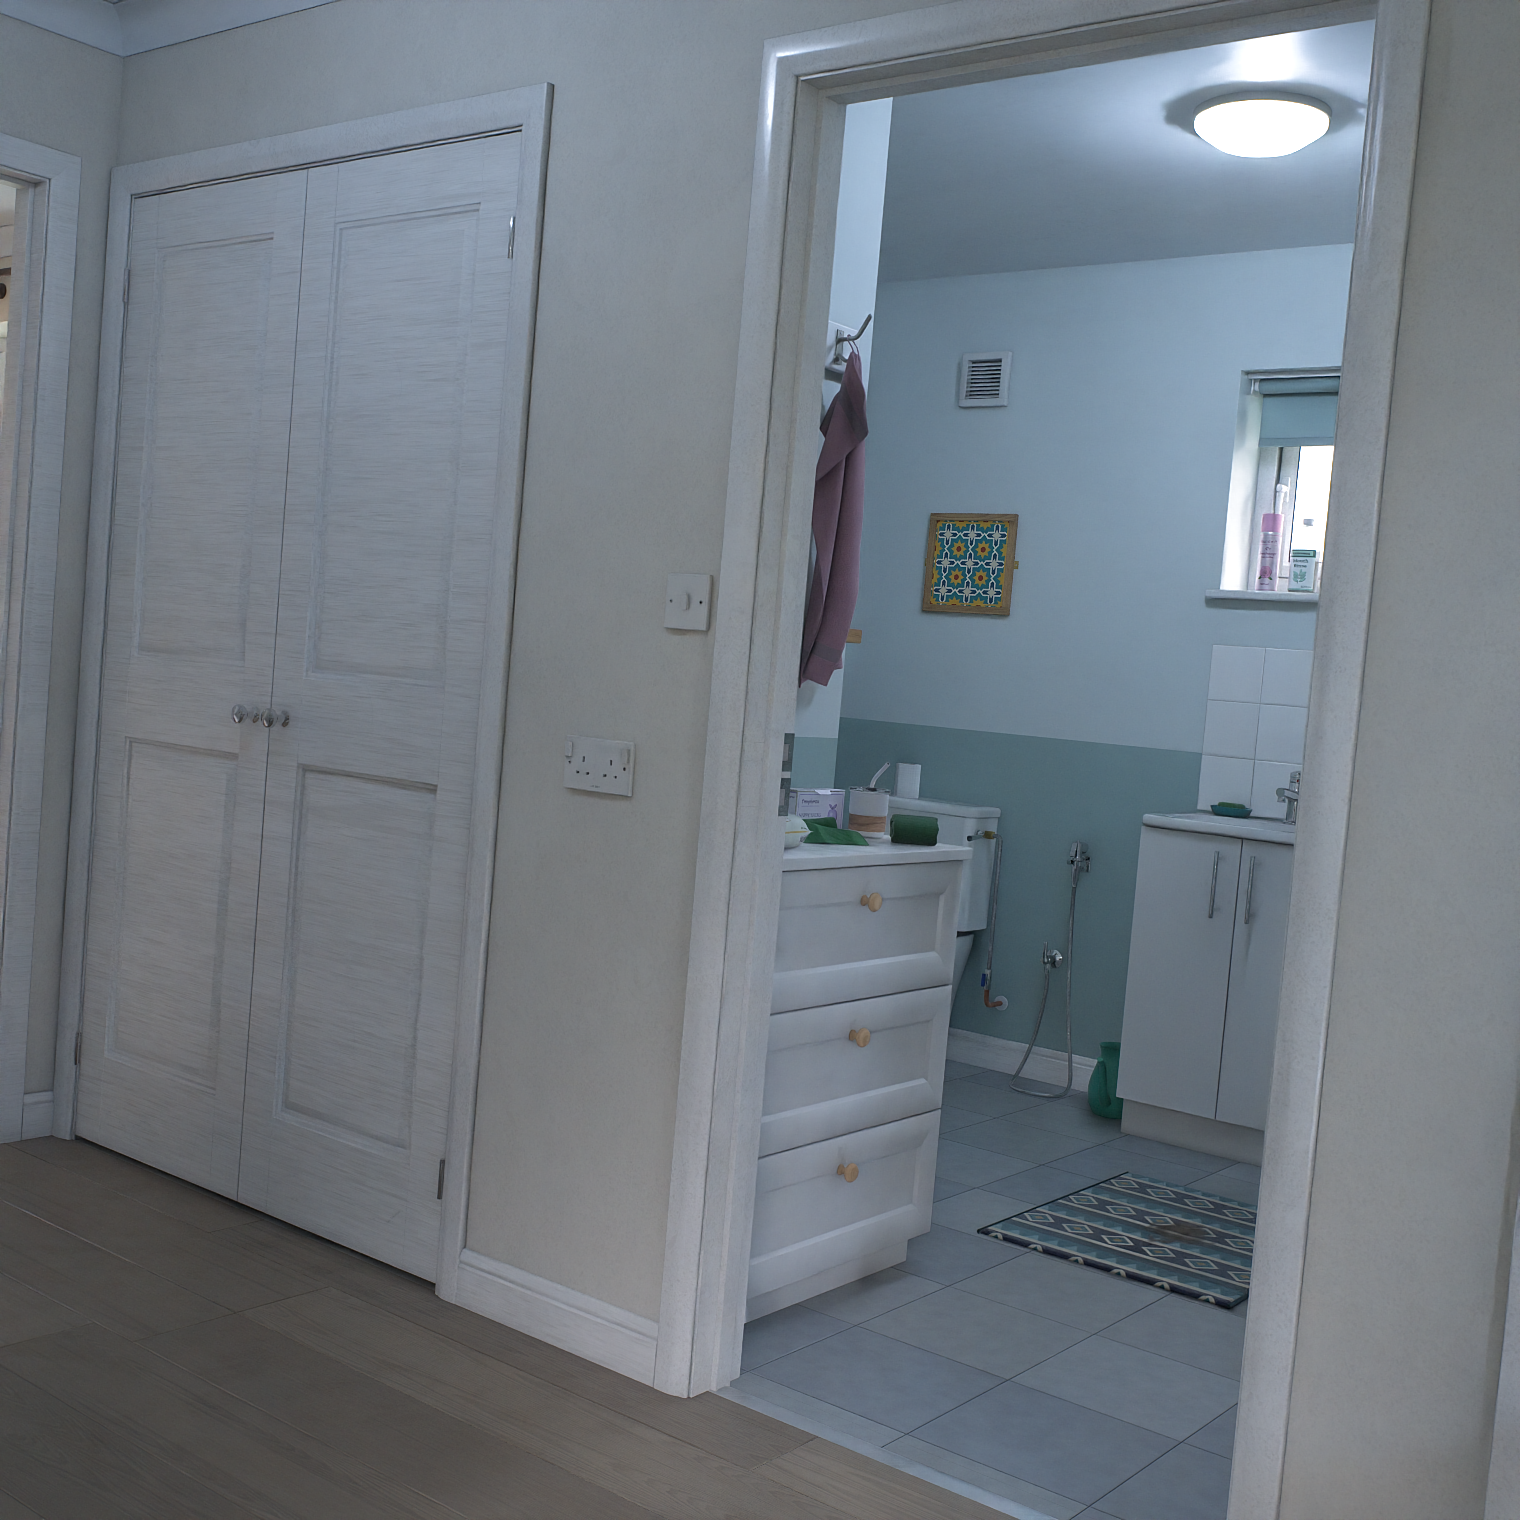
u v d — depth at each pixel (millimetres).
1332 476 2099
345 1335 2836
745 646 2643
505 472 2953
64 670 3725
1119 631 5008
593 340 2854
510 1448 2483
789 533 2668
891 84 2556
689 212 2731
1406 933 2047
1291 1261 2110
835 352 3422
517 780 2951
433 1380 2691
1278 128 3581
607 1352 2793
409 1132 3127
